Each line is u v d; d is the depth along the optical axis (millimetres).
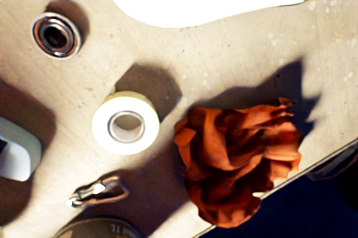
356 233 2254
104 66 142
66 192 182
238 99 182
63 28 120
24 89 136
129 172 189
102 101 153
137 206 212
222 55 159
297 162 200
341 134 240
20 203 176
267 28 158
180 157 196
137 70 148
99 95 150
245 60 166
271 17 155
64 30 121
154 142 181
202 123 172
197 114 174
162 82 157
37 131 151
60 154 164
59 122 152
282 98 175
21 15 118
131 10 92
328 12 164
